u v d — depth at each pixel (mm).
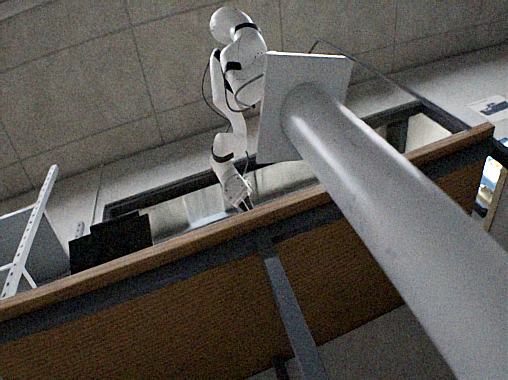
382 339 1225
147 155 2616
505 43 3338
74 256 1303
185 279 864
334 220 869
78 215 2153
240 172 2364
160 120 2606
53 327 804
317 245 964
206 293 914
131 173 2447
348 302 1164
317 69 686
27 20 1977
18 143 2321
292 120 652
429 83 2803
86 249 1316
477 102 2436
